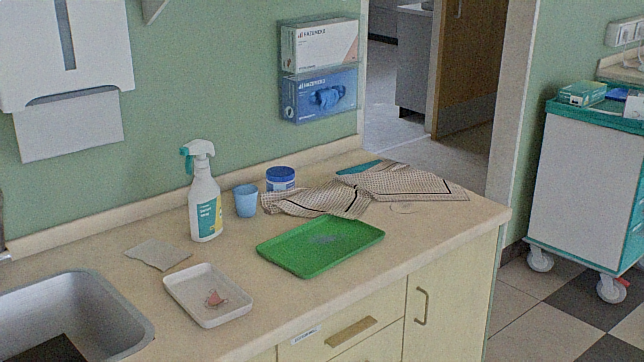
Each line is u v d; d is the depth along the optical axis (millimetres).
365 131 4968
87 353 1412
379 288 1418
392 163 1988
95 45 1322
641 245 2858
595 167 2694
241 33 1686
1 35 1200
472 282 1748
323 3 1843
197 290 1346
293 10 1778
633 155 2563
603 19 3040
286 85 1810
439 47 4497
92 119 1423
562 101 2756
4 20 1195
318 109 1864
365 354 1503
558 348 2578
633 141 2547
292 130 1918
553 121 2775
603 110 2716
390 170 1916
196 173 1490
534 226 2996
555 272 3104
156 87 1569
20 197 1429
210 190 1507
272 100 1829
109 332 1388
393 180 1863
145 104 1563
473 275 1739
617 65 3228
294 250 1502
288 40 1748
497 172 2981
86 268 1425
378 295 1462
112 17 1330
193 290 1346
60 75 1292
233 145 1786
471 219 1661
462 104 4857
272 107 1838
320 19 1855
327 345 1390
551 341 2619
